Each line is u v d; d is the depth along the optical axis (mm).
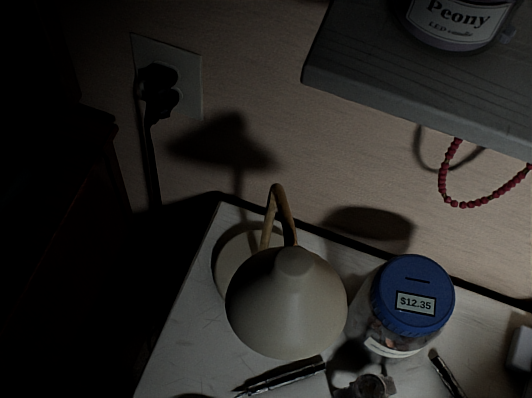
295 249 519
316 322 528
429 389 798
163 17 624
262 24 582
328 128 689
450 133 376
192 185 942
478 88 373
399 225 820
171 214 1073
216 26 607
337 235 912
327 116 670
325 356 809
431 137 637
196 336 810
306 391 788
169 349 800
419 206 761
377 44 383
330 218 874
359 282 855
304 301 519
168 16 620
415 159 680
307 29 566
